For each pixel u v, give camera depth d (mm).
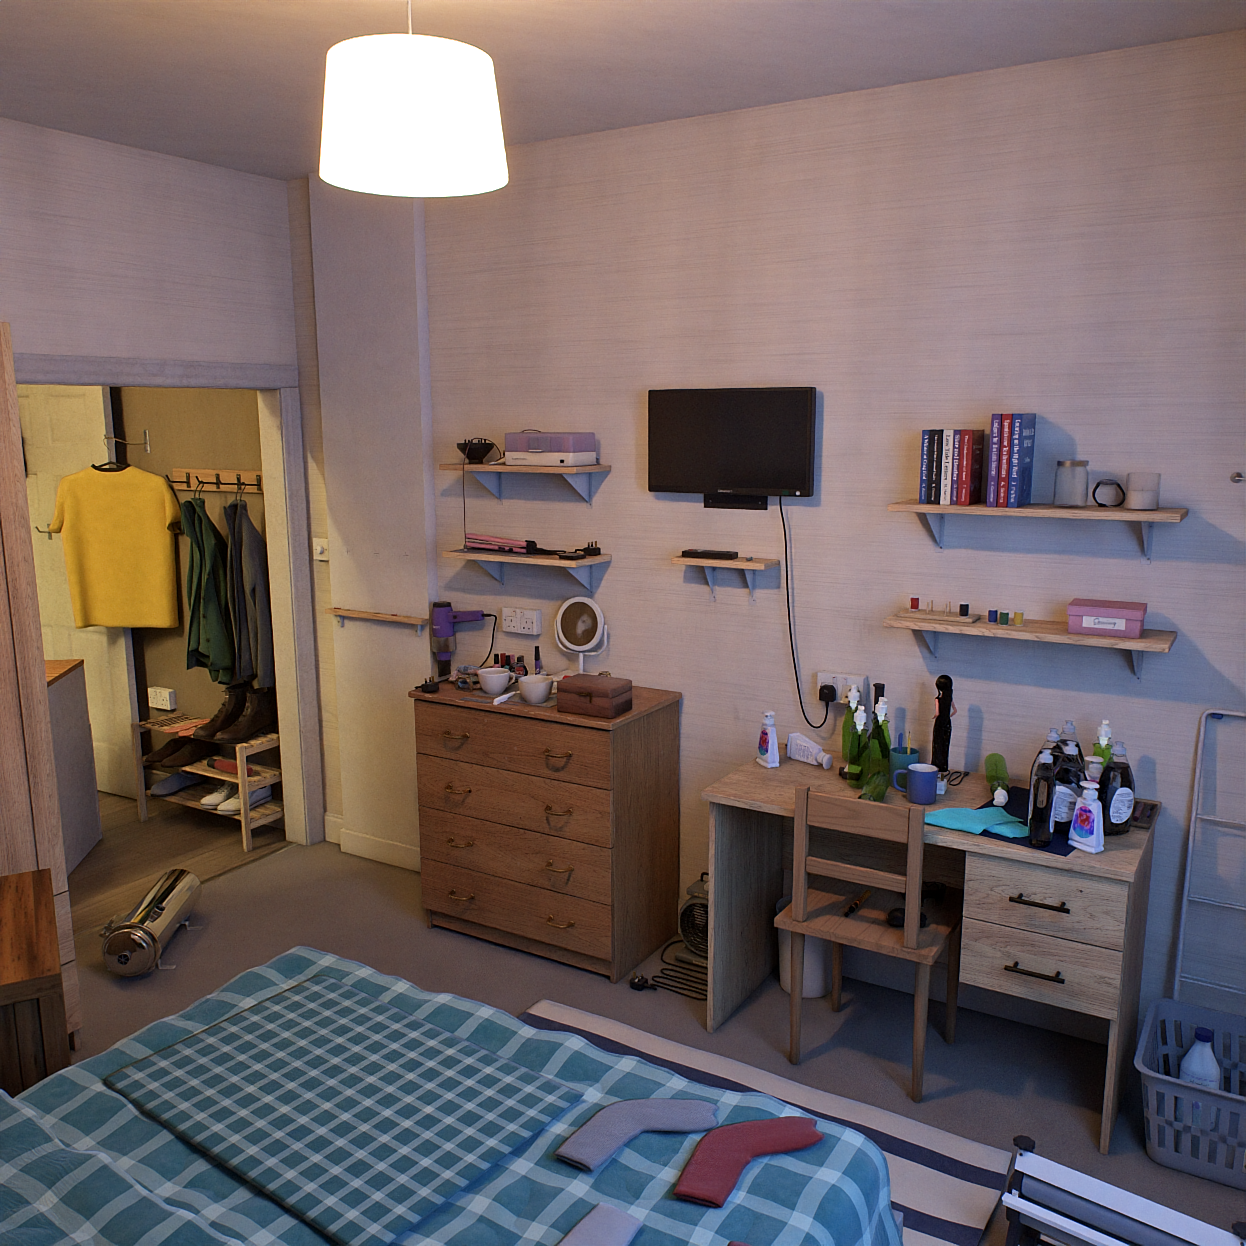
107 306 3691
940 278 3084
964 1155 2692
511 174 3747
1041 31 2640
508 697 3633
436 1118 1916
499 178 2128
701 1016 3337
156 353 3863
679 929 3659
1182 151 2740
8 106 3226
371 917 4010
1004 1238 2432
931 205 3065
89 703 5298
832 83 3046
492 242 3830
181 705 5126
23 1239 1617
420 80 1885
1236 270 2722
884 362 3202
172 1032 2192
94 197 3618
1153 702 2978
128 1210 1666
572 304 3706
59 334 3560
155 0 2413
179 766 4790
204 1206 1715
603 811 3416
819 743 3501
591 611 3804
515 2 2437
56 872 3047
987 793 3062
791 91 3119
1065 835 2753
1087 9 2498
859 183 3156
